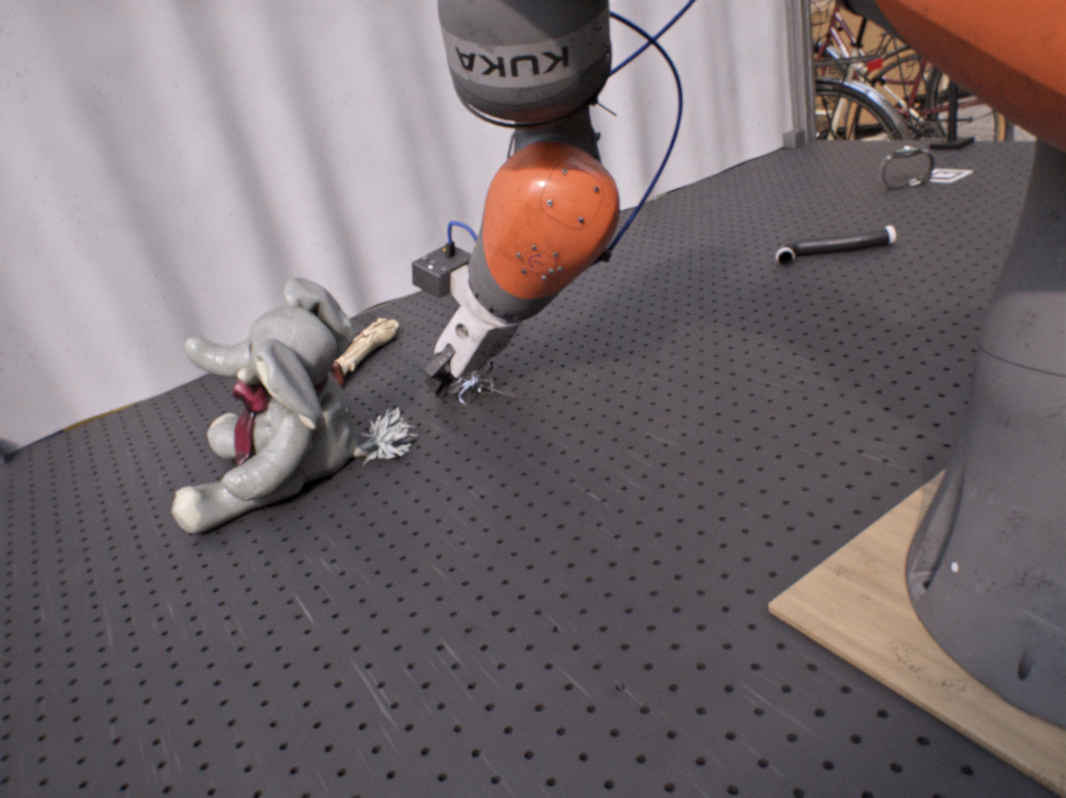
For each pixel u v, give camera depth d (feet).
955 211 3.912
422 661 1.866
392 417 2.852
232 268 4.061
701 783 1.433
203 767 1.727
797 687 1.576
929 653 1.549
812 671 1.603
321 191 4.194
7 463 3.567
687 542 2.053
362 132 4.240
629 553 2.063
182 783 1.688
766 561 1.925
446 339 2.885
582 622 1.870
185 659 2.058
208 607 2.244
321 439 2.714
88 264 3.664
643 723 1.576
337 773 1.626
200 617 2.209
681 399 2.761
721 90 5.579
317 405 2.482
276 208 4.125
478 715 1.684
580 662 1.758
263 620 2.137
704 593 1.885
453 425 2.956
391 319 4.272
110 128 3.588
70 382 3.802
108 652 2.155
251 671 1.962
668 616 1.828
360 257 4.453
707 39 5.360
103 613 2.329
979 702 1.430
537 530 2.242
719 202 5.005
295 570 2.318
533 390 3.083
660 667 1.696
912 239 3.689
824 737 1.463
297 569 2.321
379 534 2.396
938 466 2.117
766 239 4.144
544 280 2.455
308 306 2.747
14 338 3.613
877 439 2.301
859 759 1.410
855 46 10.713
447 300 4.365
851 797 1.350
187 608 2.261
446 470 2.668
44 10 3.331
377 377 3.554
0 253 3.508
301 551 2.403
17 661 2.206
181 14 3.621
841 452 2.270
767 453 2.345
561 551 2.132
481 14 1.791
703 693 1.611
